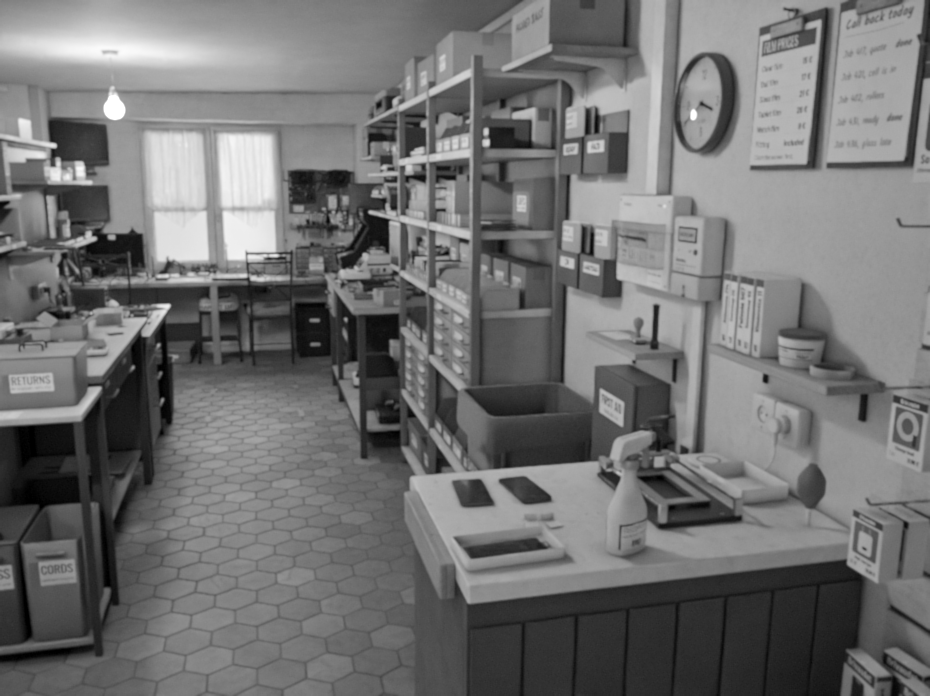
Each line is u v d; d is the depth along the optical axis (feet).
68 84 20.875
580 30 8.046
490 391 9.994
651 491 5.791
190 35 14.235
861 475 5.327
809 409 5.811
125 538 12.229
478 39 10.729
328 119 24.066
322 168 25.376
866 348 5.236
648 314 8.148
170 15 12.535
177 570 11.230
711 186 6.932
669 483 6.066
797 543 5.153
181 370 23.155
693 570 4.923
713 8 6.778
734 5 6.492
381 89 22.966
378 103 17.854
